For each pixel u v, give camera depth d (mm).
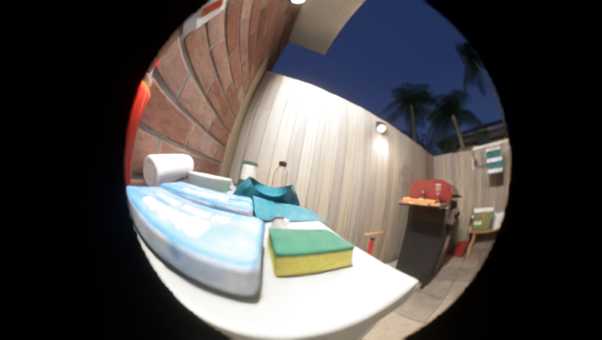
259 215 198
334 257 100
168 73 83
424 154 1815
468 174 1229
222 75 317
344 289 69
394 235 1287
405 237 1022
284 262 80
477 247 546
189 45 93
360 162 1158
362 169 1160
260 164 820
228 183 262
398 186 1372
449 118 2742
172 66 84
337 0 598
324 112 1063
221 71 298
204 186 207
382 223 1211
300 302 52
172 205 64
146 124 73
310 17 874
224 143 556
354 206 1081
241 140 782
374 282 76
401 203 949
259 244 76
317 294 63
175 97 144
